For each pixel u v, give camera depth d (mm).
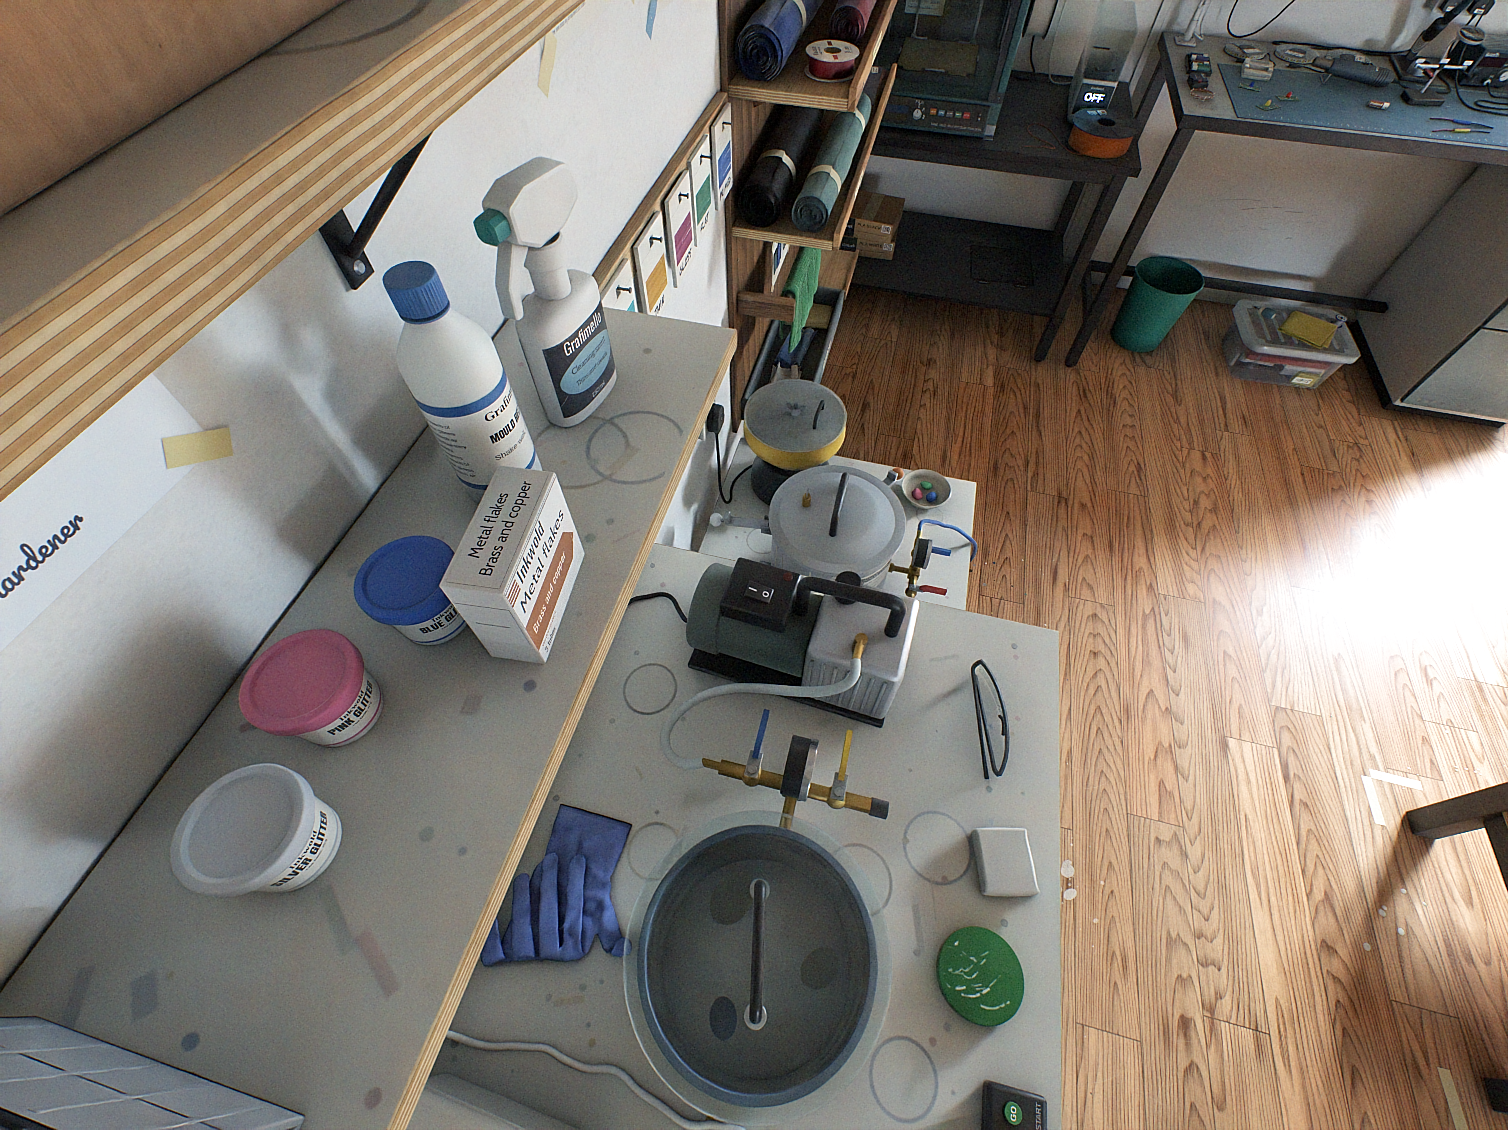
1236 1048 1370
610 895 720
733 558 1456
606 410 538
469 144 510
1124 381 2537
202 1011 309
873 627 747
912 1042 649
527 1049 639
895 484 1580
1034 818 769
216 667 392
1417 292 2386
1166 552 2083
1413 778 1687
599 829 750
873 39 1108
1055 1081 633
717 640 793
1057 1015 662
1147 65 2268
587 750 811
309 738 360
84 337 117
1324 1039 1379
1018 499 2201
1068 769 1694
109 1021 306
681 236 928
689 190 921
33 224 124
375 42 176
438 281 358
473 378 388
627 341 587
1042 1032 654
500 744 381
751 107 1192
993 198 2733
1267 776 1688
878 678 724
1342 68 1908
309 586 441
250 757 376
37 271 116
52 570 299
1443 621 1948
